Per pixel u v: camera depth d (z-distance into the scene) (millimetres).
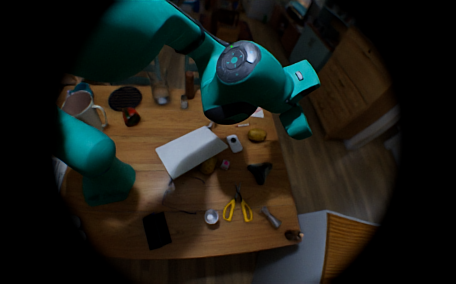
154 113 806
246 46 214
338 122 1721
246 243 591
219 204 648
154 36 140
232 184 702
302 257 725
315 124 2108
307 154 1817
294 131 357
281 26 2990
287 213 683
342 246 612
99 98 783
